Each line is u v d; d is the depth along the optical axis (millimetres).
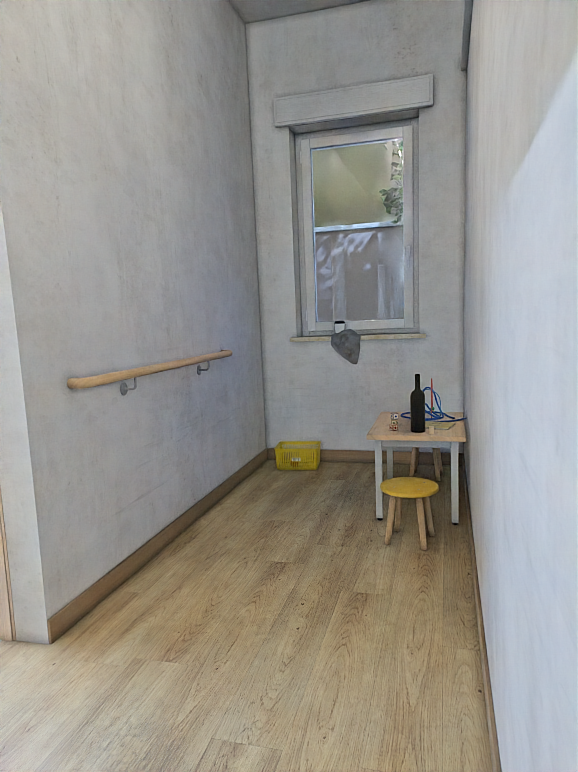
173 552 2751
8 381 1910
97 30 2324
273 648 1934
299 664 1842
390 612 2131
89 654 1952
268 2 3740
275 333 4267
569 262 523
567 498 533
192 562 2630
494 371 1354
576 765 519
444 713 1603
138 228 2603
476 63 2394
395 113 3846
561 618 570
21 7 1922
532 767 801
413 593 2265
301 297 4348
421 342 3996
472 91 2768
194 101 3189
